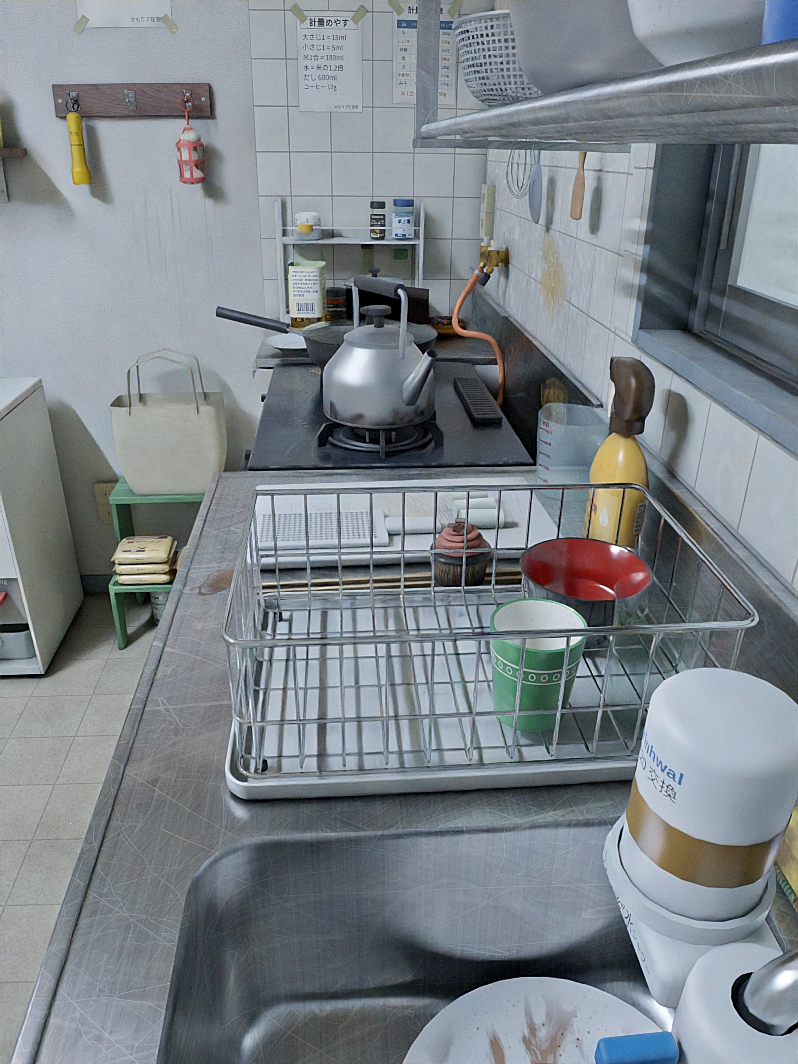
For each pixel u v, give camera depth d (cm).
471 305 203.5
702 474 79.8
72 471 215.0
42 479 195.4
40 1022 39.4
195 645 71.3
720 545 72.1
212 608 77.0
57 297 193.9
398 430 121.7
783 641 61.8
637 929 24.4
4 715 181.4
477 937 56.8
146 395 201.3
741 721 21.5
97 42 169.5
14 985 121.7
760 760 20.5
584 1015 55.9
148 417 191.6
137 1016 40.3
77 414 207.9
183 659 69.3
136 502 201.2
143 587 198.4
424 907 55.1
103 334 199.0
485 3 172.4
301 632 70.7
